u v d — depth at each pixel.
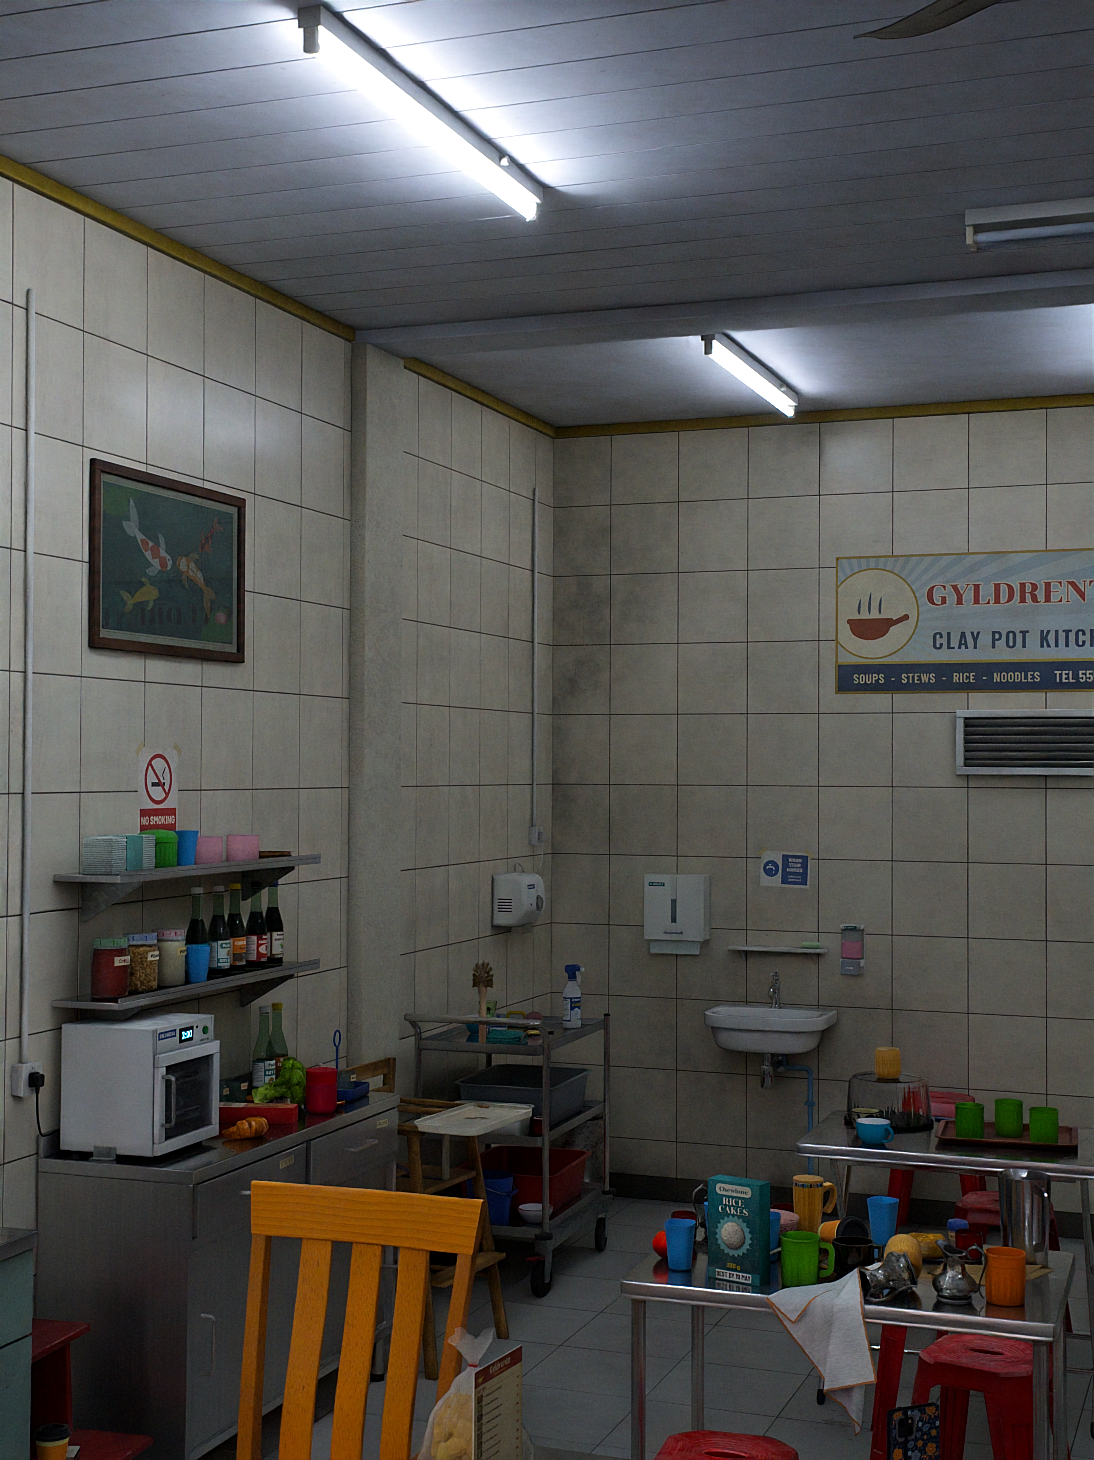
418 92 4.197
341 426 6.464
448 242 5.440
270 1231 3.650
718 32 3.892
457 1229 3.528
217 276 5.678
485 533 7.663
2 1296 4.000
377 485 6.586
